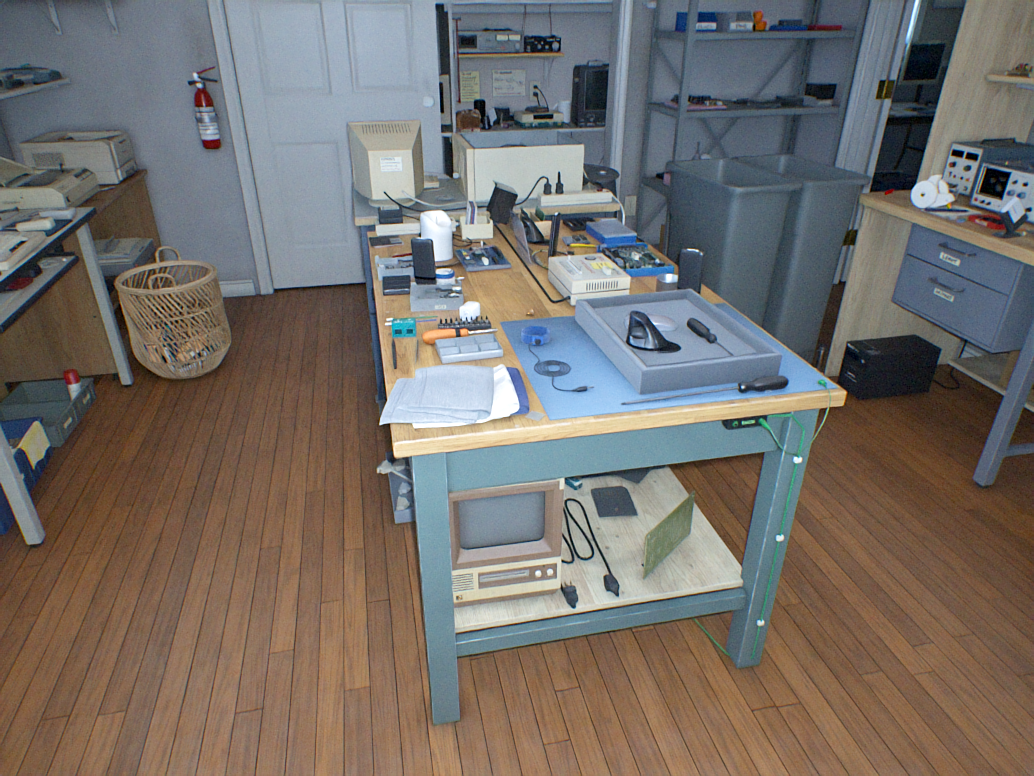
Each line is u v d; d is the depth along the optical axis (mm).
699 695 1623
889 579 1954
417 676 1672
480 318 1646
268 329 3515
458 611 1532
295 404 2838
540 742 1520
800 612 1847
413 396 1273
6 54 3222
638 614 1553
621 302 1620
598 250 2087
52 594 1916
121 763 1485
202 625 1815
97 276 2740
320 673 1681
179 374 2995
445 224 2015
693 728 1549
